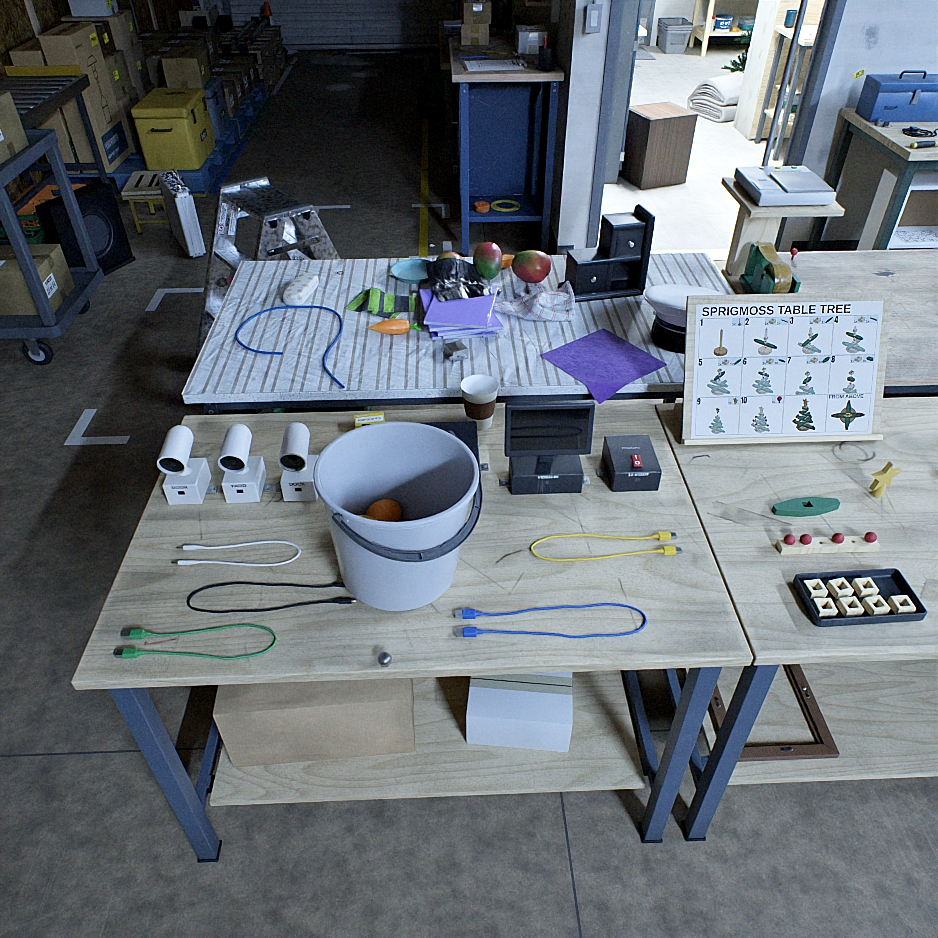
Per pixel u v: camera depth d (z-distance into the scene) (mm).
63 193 3414
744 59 6955
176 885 1717
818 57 3647
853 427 1731
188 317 3759
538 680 1774
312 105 6754
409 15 8315
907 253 2431
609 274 2156
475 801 1865
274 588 1400
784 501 1558
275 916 1667
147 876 1732
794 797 1872
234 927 1650
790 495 1596
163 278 4093
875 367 1703
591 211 4045
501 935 1637
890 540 1493
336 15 8291
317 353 1961
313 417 1814
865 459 1688
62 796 1877
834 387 1710
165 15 7359
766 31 5559
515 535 1506
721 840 1792
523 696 1741
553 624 1335
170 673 1258
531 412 1504
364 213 4801
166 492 1552
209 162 5179
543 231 4209
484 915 1668
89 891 1707
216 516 1549
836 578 1410
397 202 4945
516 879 1725
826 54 3600
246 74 6418
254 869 1743
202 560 1455
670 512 1556
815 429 1728
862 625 1332
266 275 2312
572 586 1403
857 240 4222
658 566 1441
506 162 4310
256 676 1256
